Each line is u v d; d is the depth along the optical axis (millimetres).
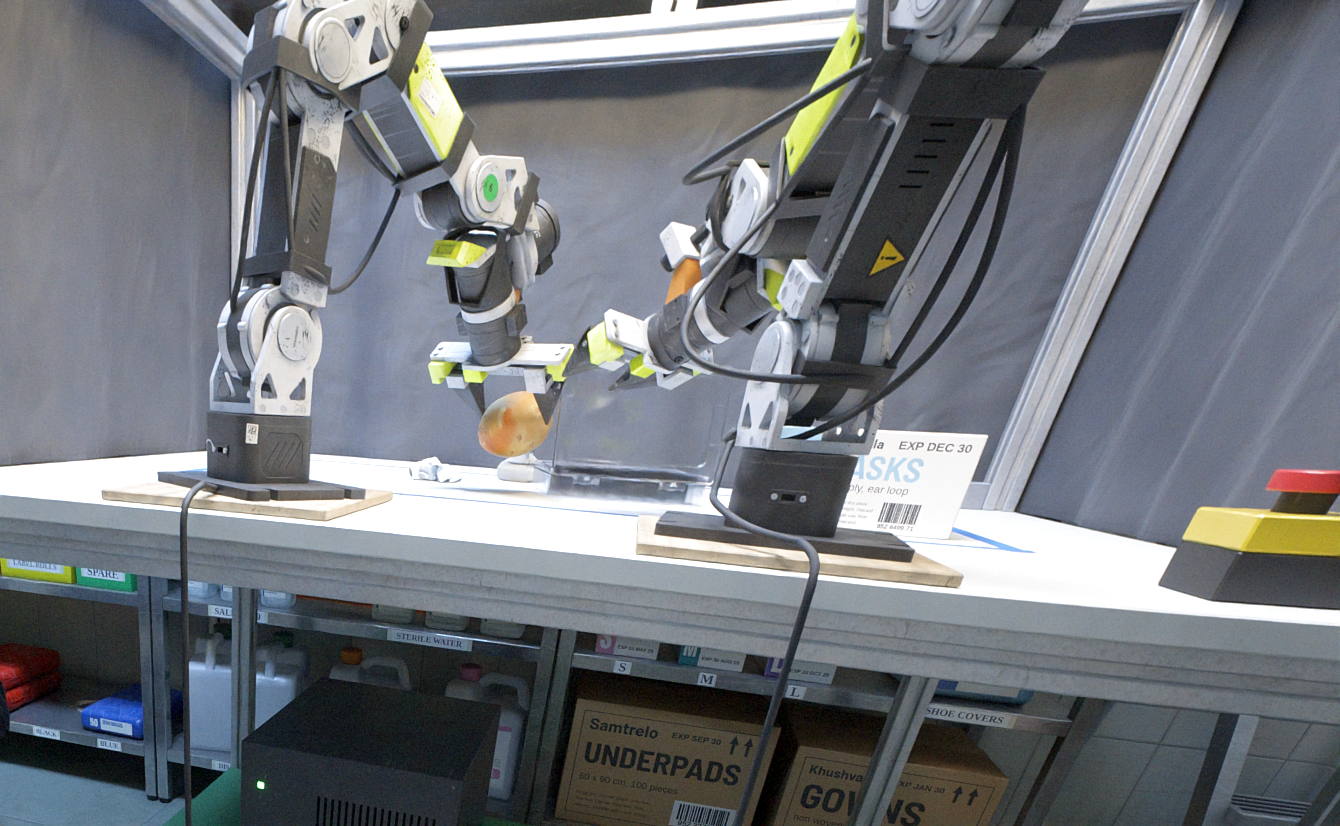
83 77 1028
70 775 2311
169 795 2181
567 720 2171
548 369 904
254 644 1723
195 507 727
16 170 955
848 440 642
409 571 686
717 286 738
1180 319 957
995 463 1215
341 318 1454
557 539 678
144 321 1245
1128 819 1848
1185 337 942
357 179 1362
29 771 2321
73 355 1092
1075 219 1112
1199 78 1003
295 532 694
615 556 621
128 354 1236
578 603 661
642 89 1199
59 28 970
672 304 774
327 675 2341
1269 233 867
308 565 713
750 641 622
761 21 1101
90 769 2354
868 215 555
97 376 1163
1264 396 815
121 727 2155
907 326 1204
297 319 722
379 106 740
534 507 898
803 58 1134
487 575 667
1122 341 1071
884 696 1537
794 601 593
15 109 936
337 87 667
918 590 566
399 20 675
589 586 645
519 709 1864
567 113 1235
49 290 1030
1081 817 1875
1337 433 719
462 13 1476
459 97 1271
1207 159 993
